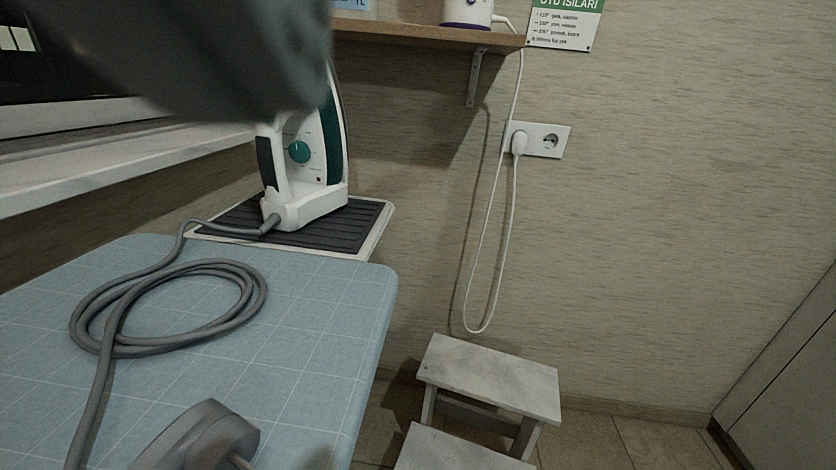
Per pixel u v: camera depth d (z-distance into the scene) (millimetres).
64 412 215
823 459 860
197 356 266
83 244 482
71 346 262
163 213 618
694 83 743
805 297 958
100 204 499
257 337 290
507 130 745
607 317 1068
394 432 1134
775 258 913
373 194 957
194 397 234
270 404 235
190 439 174
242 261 395
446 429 1160
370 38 672
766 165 805
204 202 723
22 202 346
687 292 994
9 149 429
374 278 389
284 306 330
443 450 879
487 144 856
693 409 1220
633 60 735
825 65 699
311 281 372
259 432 197
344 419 230
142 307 310
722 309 1008
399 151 890
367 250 467
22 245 409
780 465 961
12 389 225
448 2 583
